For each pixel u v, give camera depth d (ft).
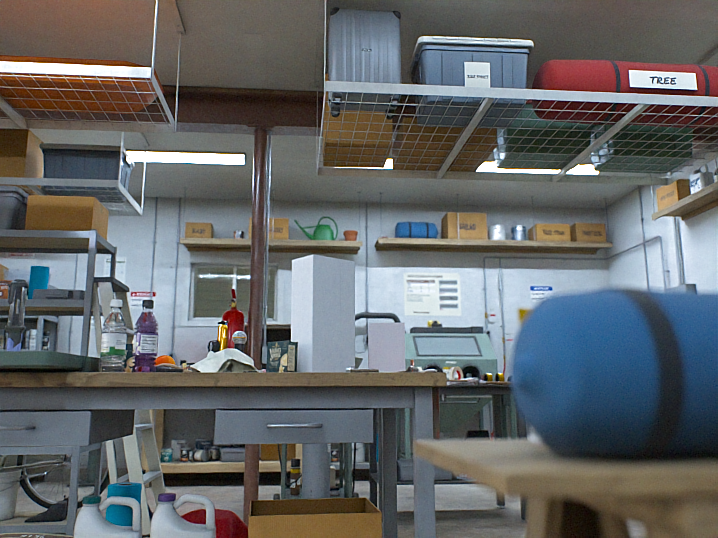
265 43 12.580
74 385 5.588
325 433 5.808
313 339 6.026
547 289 22.953
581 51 12.908
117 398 5.741
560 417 1.896
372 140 12.161
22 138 15.542
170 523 6.059
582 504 2.857
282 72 13.713
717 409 1.861
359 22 10.907
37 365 5.272
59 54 12.963
